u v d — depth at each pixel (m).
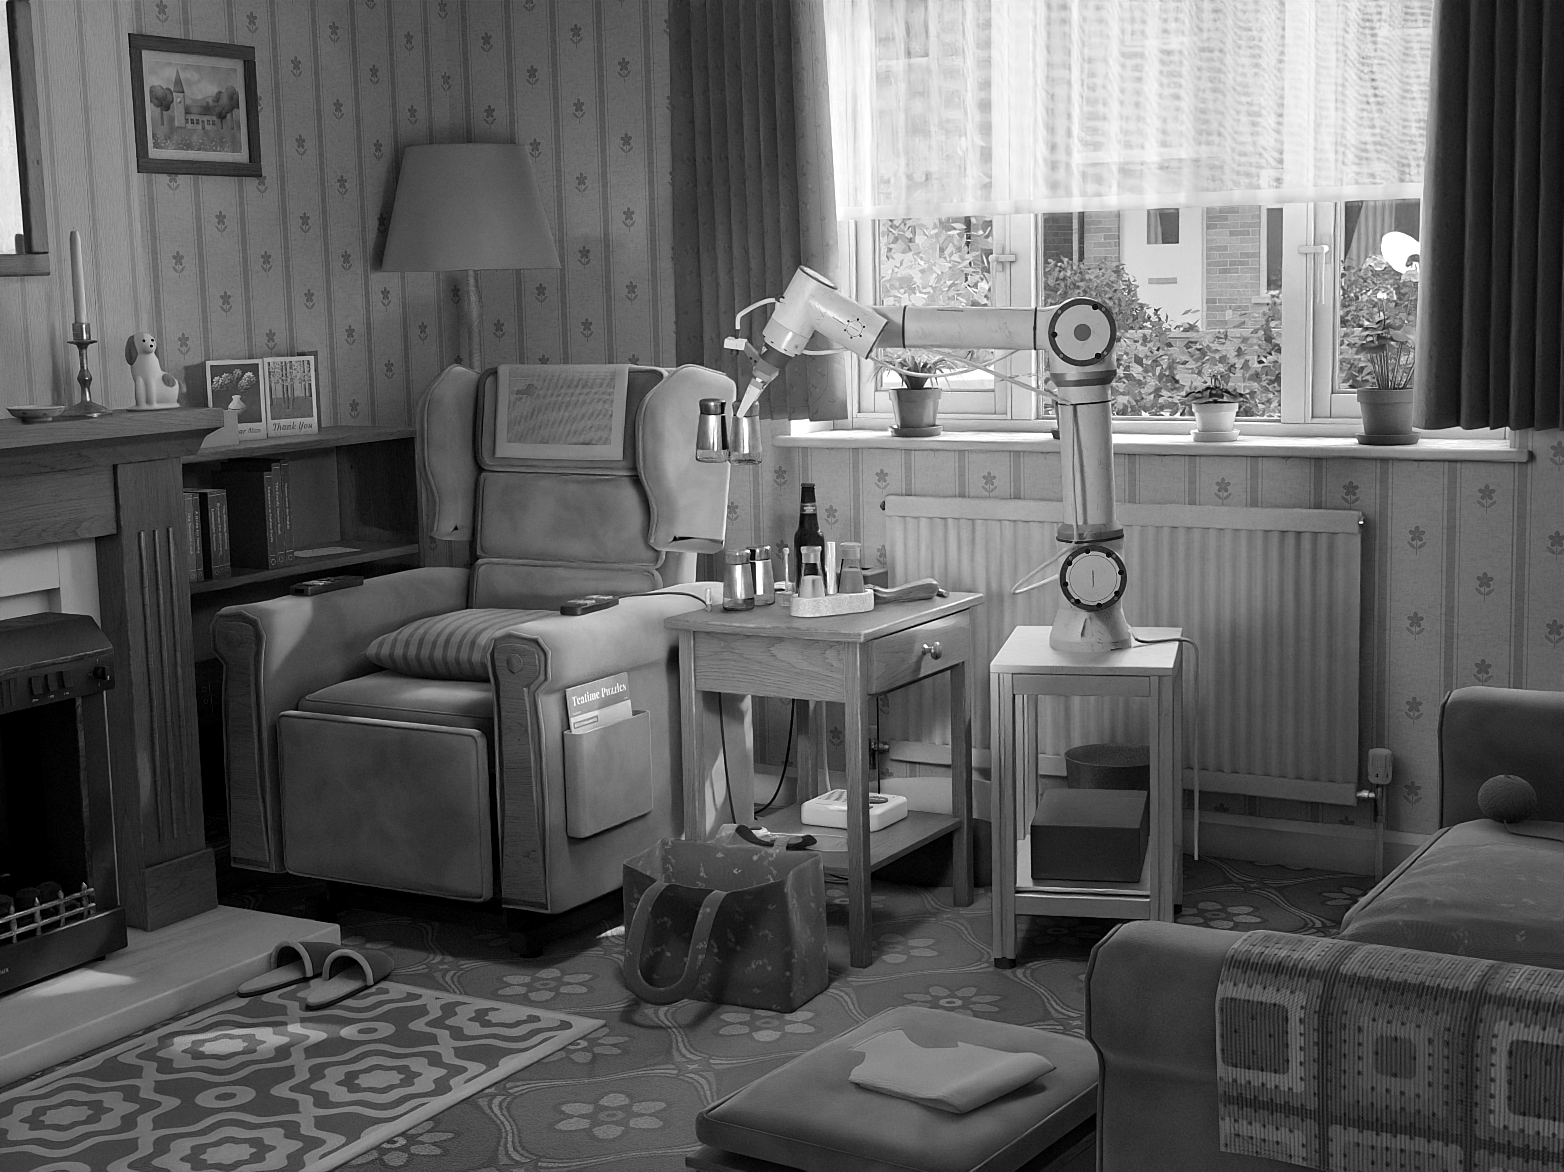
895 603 4.193
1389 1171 1.993
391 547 4.978
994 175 4.981
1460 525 4.347
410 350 5.371
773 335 3.913
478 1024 3.720
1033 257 4.952
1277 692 4.519
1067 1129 2.468
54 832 3.982
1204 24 4.495
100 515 4.028
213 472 4.685
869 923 3.992
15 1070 3.528
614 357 5.303
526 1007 3.800
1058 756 4.787
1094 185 4.662
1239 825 4.647
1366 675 4.481
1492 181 4.179
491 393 4.642
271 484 4.635
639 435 4.312
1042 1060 2.544
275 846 4.270
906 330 3.979
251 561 4.665
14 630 3.811
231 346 4.852
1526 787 3.126
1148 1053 2.108
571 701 3.930
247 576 4.566
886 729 5.063
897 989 3.872
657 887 3.771
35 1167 3.168
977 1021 2.727
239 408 4.693
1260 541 4.494
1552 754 3.212
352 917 4.394
